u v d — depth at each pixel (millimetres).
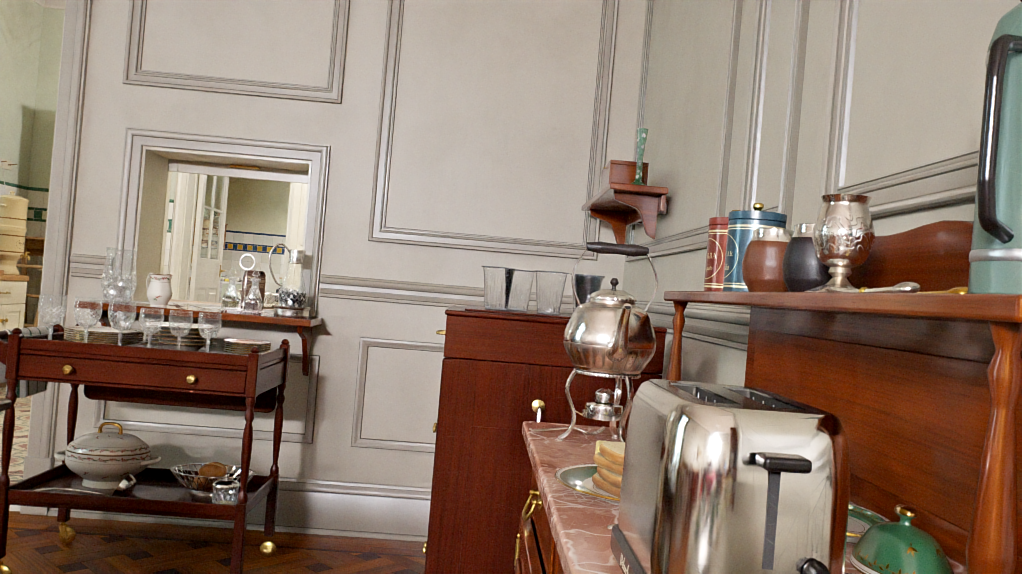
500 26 3490
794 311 1414
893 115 1258
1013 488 598
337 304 3461
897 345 1060
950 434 919
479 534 2005
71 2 3390
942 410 938
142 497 2805
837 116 1432
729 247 1380
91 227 3413
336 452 3461
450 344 2006
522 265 3496
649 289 2952
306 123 3453
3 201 6266
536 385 2016
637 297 3163
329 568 3038
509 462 2008
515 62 3494
